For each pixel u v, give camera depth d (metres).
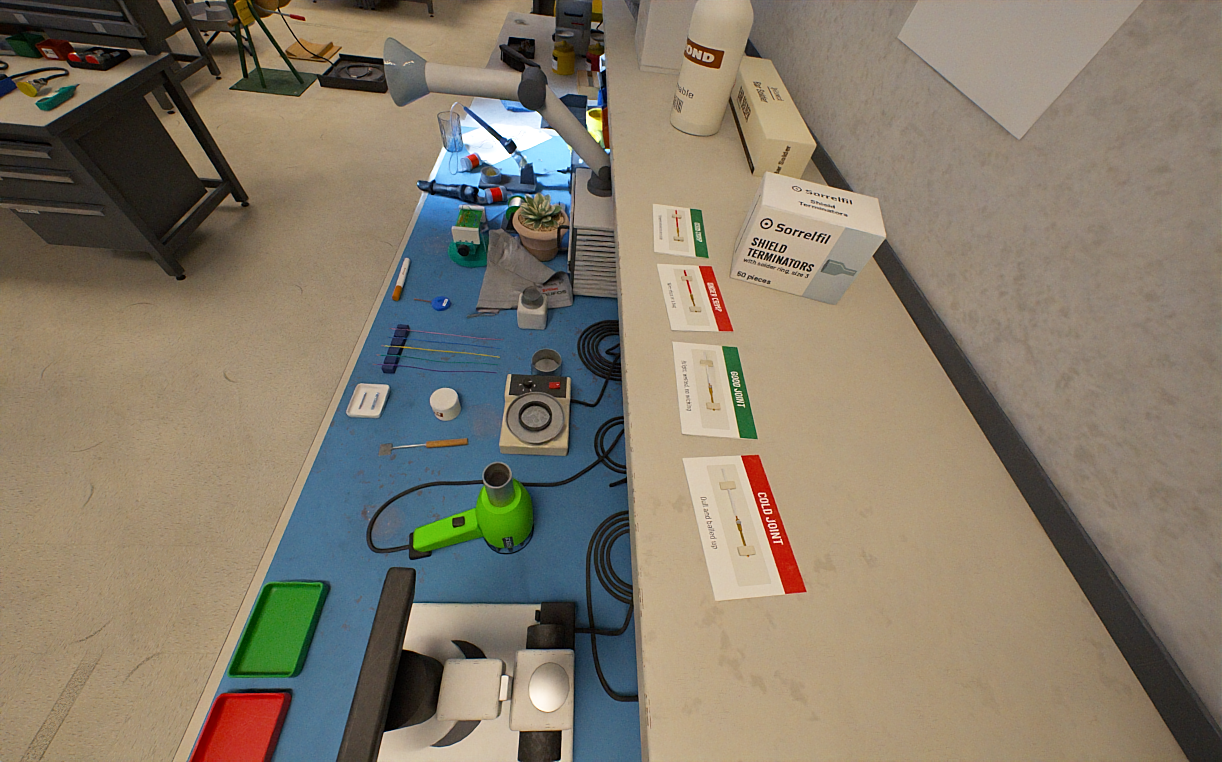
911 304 0.393
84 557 1.373
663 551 0.245
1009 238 0.317
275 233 2.396
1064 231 0.282
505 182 1.269
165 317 1.972
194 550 1.417
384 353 0.869
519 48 2.038
